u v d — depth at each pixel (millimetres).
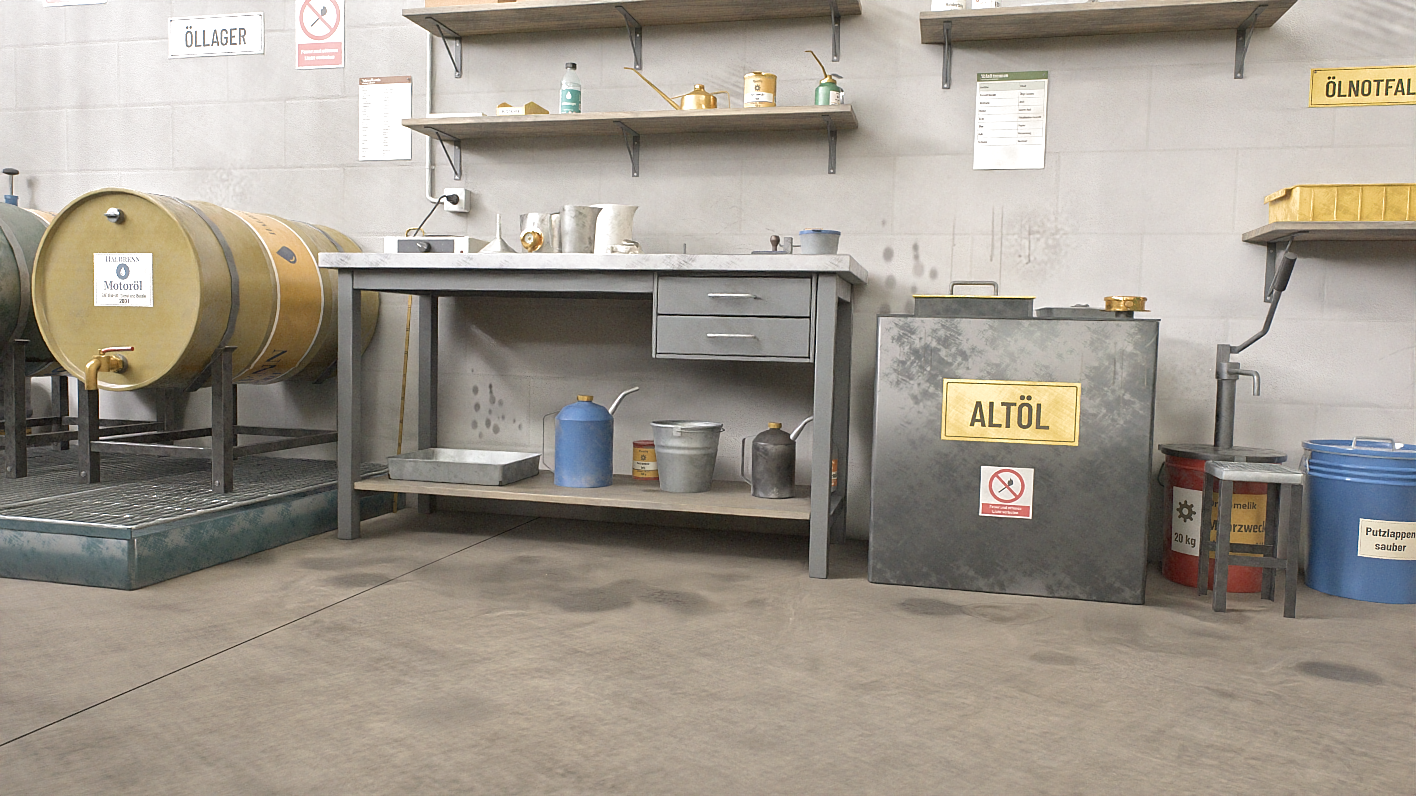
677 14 3151
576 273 2784
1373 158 2792
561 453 3012
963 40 3027
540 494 2854
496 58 3413
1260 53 2846
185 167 3741
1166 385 2956
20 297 2992
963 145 3057
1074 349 2466
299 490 2961
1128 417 2445
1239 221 2884
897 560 2601
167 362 2747
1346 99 2797
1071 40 2966
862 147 3132
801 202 3188
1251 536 2600
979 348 2521
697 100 3080
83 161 3852
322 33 3566
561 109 3225
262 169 3661
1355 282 2820
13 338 3015
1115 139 2952
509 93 3409
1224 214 2892
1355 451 2542
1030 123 3004
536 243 3100
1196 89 2892
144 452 2912
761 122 3077
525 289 2824
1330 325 2842
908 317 2560
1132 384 2438
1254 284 2883
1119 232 2963
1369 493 2536
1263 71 2847
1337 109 2807
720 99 3233
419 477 3038
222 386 2828
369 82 3532
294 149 3624
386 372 3584
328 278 3251
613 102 3321
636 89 3299
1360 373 2830
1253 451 2651
